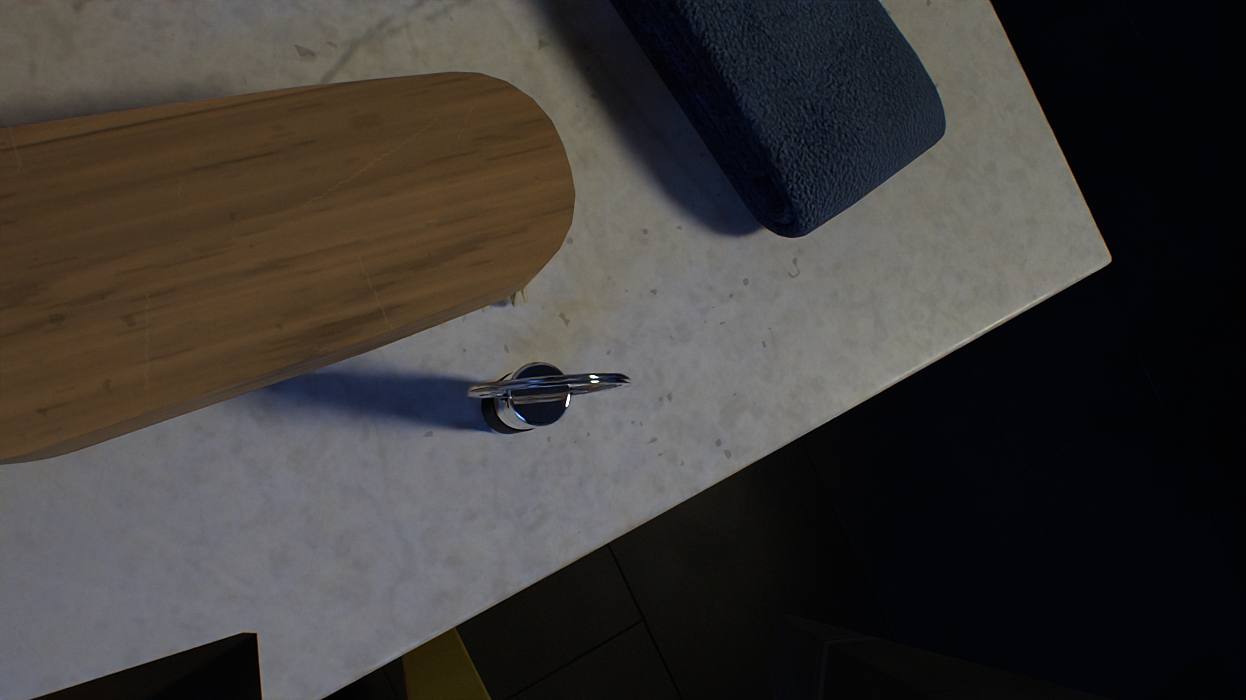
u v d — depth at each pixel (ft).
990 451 4.054
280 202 0.528
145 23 0.657
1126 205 4.491
